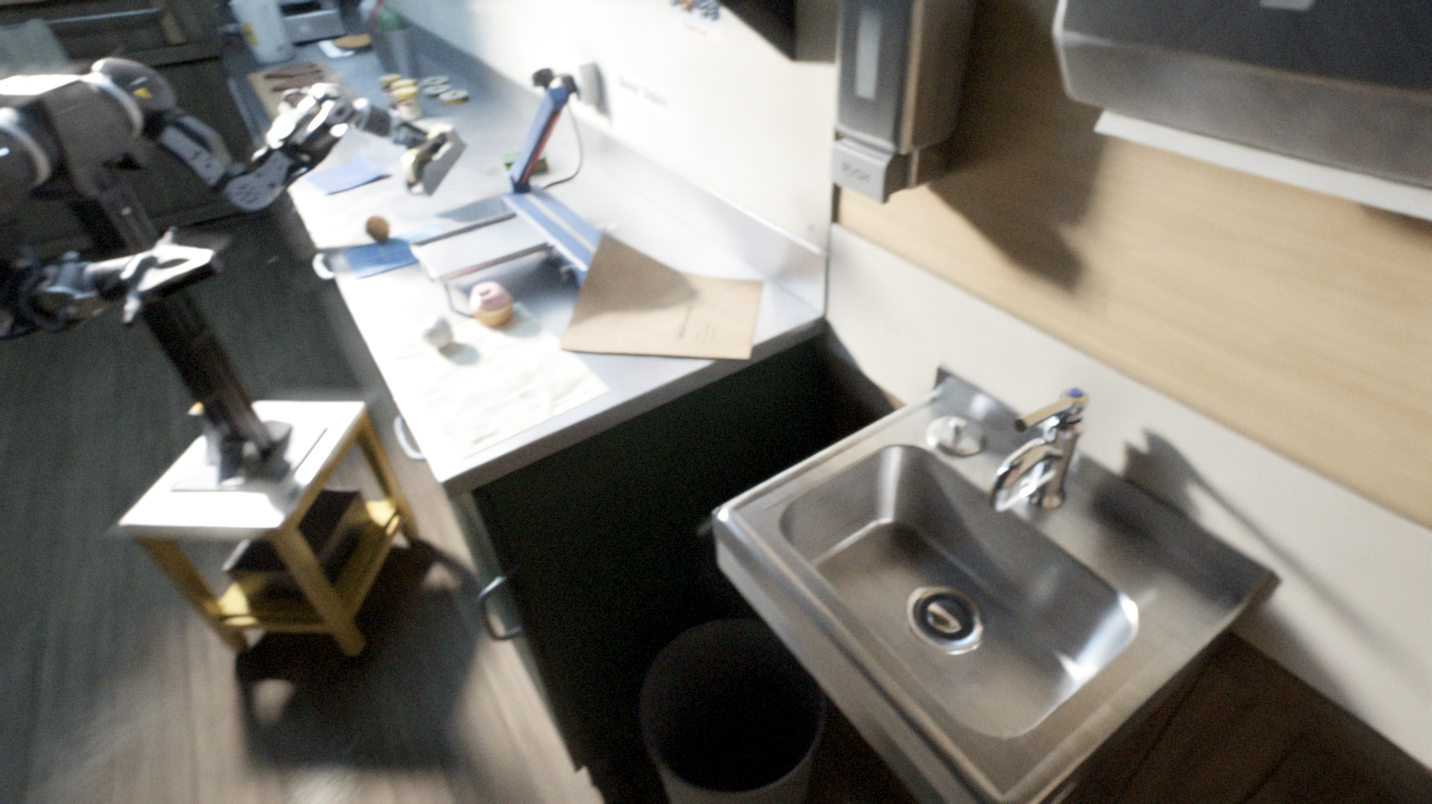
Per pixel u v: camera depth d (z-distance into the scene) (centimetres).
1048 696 74.7
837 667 68.9
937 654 79.1
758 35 90.2
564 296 118.5
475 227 126.6
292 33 274.0
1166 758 91.9
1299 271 56.1
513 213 129.2
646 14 121.0
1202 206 60.2
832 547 90.7
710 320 109.7
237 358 269.4
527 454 91.4
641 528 111.2
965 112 76.4
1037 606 79.6
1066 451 74.4
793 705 127.2
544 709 144.8
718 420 108.7
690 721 134.3
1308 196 53.8
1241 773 83.2
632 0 123.0
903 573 87.7
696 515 117.4
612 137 149.7
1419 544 55.7
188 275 98.0
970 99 75.2
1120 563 72.7
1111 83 51.9
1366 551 58.9
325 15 276.9
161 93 123.5
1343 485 59.0
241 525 139.2
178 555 150.6
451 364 104.9
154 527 141.4
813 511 85.4
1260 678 72.3
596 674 123.9
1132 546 74.2
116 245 120.1
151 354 274.6
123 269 96.2
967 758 58.6
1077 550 74.2
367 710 157.6
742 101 107.6
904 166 77.3
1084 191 68.4
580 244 119.4
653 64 125.3
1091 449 77.9
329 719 156.5
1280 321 58.5
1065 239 72.1
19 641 177.0
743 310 111.5
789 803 112.0
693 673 127.8
